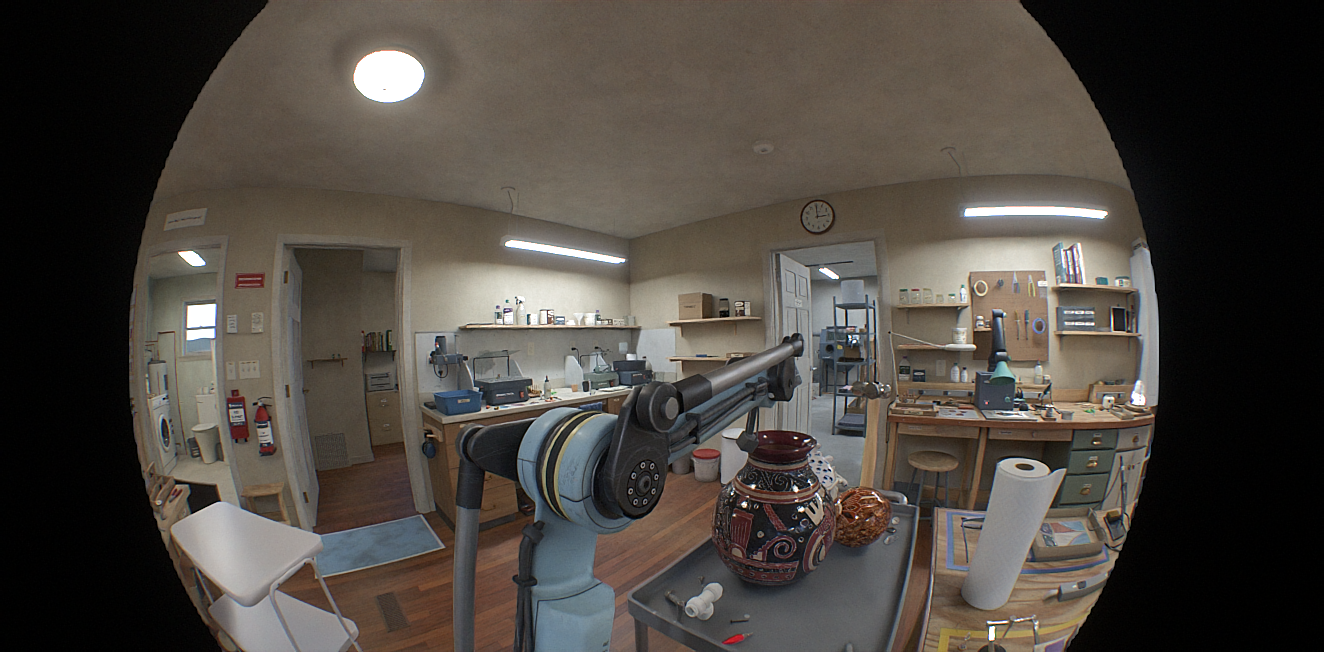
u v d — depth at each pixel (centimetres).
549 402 255.1
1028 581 36.4
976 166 158.6
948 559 56.5
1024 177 142.5
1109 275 97.6
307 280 282.5
